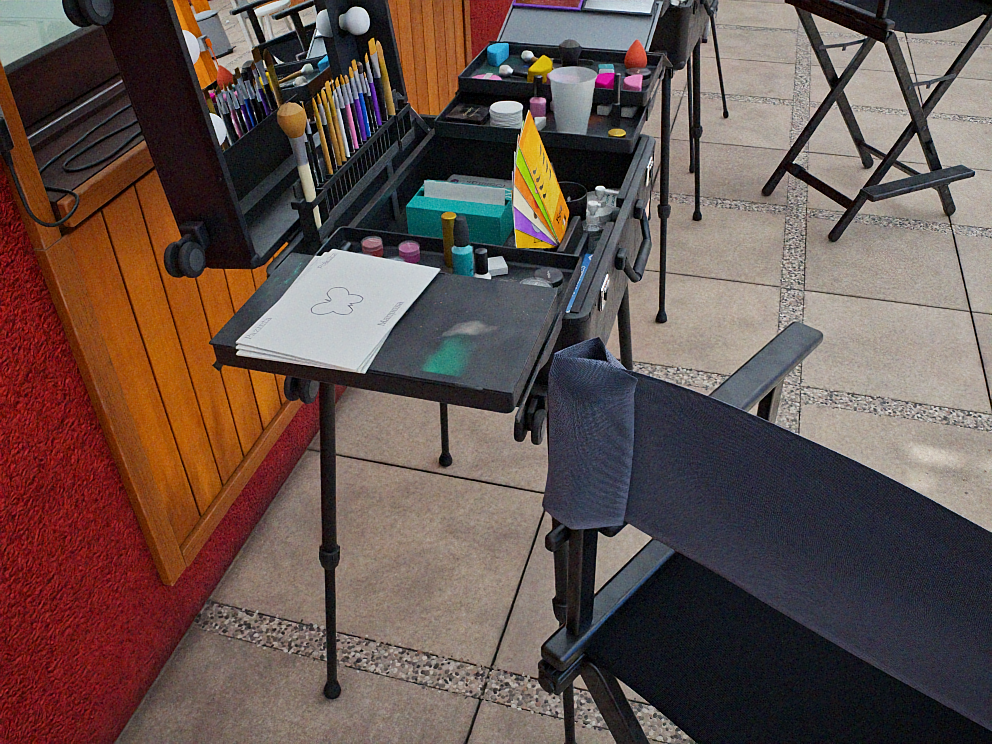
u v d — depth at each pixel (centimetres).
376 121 147.3
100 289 144.8
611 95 157.4
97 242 142.4
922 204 328.9
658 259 302.2
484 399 92.4
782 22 503.2
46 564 143.6
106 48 163.7
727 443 72.2
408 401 246.6
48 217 130.1
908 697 97.2
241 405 194.3
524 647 183.2
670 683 96.7
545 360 102.4
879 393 243.9
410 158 150.2
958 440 228.2
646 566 103.3
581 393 73.5
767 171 353.1
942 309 274.9
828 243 308.0
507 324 100.2
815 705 96.8
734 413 70.8
